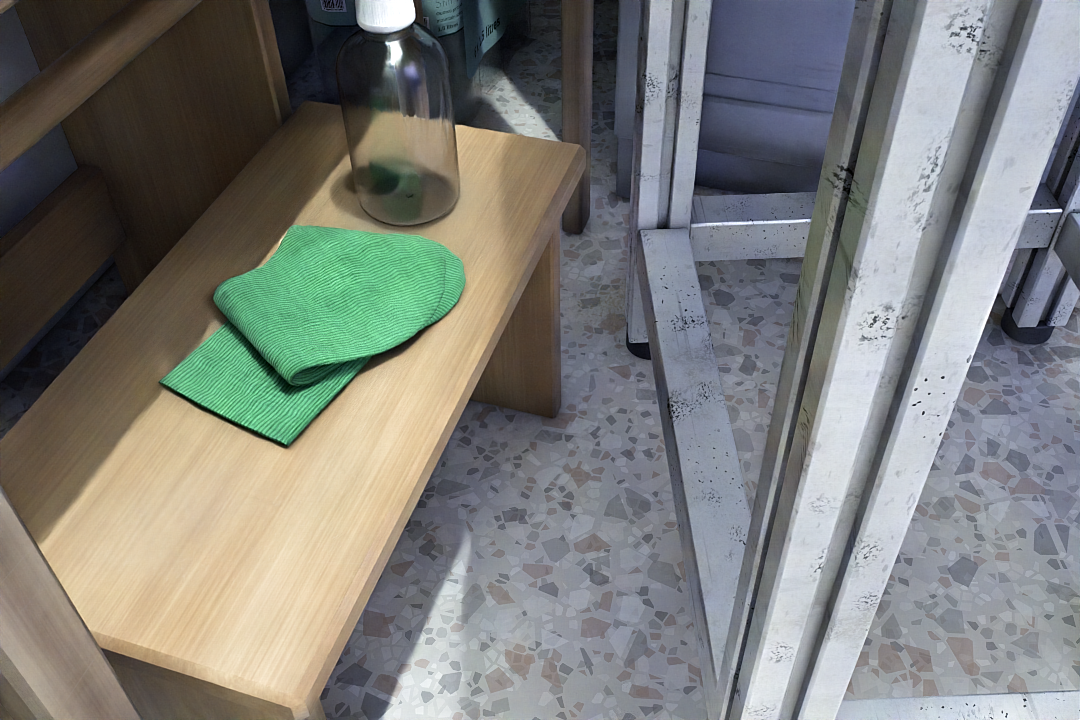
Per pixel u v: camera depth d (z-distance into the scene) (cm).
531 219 61.6
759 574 40.4
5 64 80.3
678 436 62.7
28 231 73.4
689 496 59.5
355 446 49.5
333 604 43.4
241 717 46.5
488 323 55.4
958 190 25.7
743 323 89.7
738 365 86.1
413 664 67.7
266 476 48.3
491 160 66.0
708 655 52.9
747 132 91.2
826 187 28.6
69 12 69.5
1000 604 69.8
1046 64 22.6
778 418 35.2
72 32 70.6
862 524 34.4
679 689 66.0
